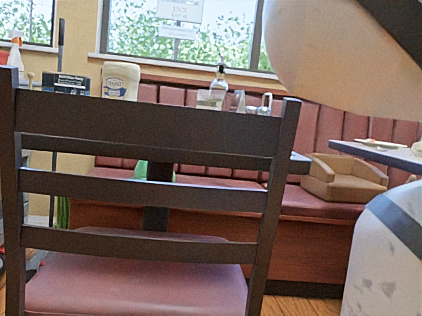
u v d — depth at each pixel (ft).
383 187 5.450
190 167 6.255
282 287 5.537
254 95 6.445
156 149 2.238
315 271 5.367
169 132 1.638
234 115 1.664
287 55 0.639
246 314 2.019
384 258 0.660
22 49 6.106
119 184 1.717
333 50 0.588
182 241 1.838
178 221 5.079
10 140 1.645
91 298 2.045
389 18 0.532
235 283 2.410
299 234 5.262
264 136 1.706
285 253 5.286
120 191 1.722
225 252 1.882
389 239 0.659
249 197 1.803
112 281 2.260
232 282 2.417
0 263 5.250
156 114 1.621
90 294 2.083
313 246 5.308
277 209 1.820
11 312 1.897
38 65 6.163
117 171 5.820
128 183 1.719
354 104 0.665
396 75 0.579
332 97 0.668
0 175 1.694
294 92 0.712
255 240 5.217
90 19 6.131
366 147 4.183
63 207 6.090
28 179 1.721
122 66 2.262
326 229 5.288
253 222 5.176
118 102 1.605
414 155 3.629
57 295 2.036
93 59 6.226
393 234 0.657
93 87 6.291
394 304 0.640
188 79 6.124
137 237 1.821
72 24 6.117
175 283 2.319
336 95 0.657
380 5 0.531
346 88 0.631
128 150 2.225
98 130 1.619
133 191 1.725
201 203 1.766
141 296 2.122
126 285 2.228
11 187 1.715
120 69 2.263
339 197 5.313
